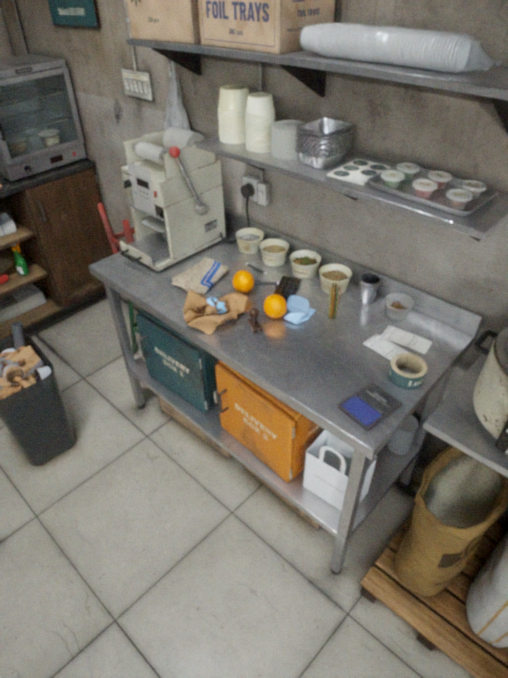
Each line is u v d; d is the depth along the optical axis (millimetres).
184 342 1823
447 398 1269
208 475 2118
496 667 1422
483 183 1183
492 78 964
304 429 1602
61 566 1802
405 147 1364
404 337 1499
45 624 1636
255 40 1242
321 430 1714
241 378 1670
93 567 1799
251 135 1479
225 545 1862
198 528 1921
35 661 1543
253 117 1438
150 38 1512
